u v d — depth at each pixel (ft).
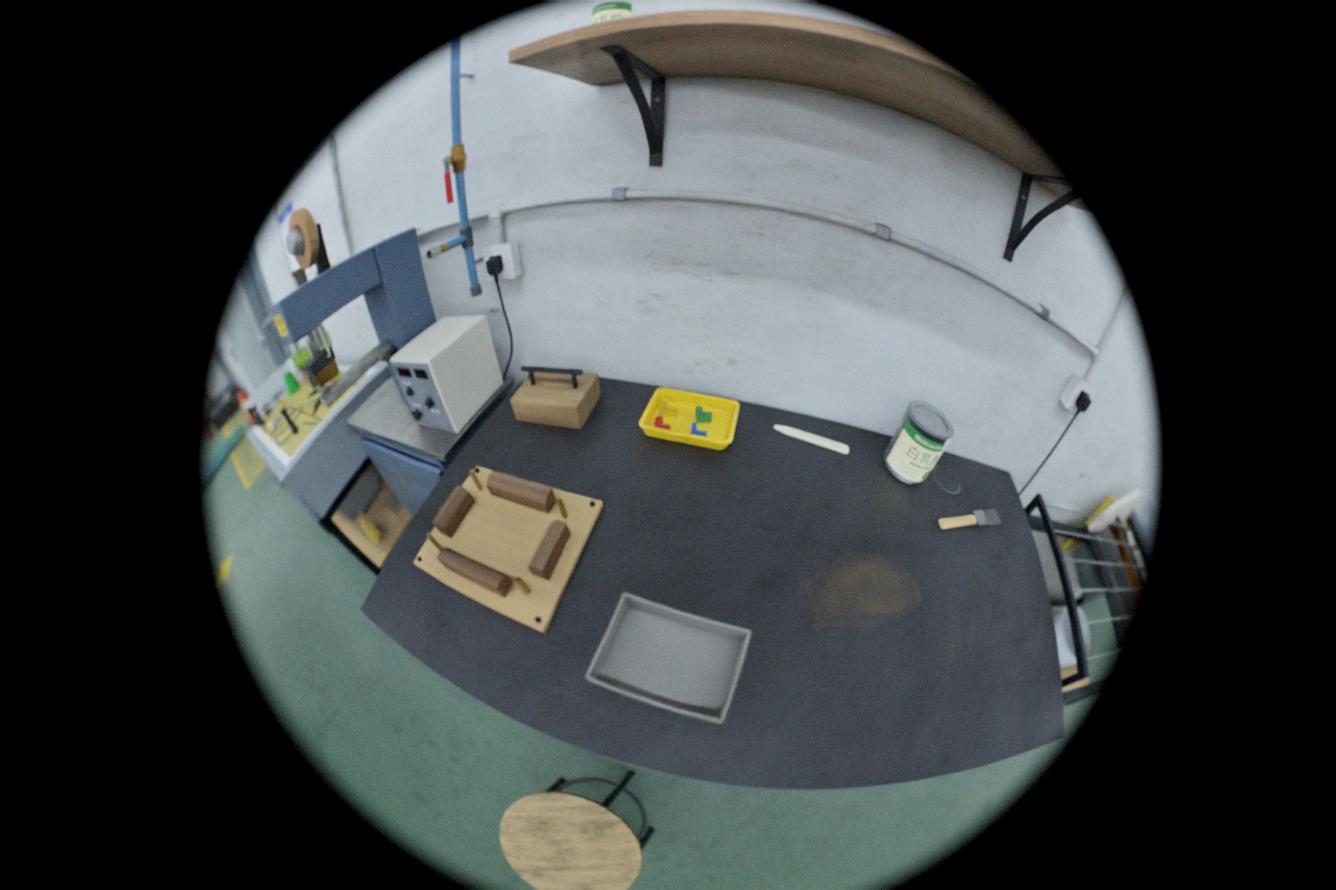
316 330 1.413
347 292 1.379
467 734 2.620
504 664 1.215
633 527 1.761
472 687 1.107
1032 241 0.968
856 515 1.836
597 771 2.598
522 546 1.599
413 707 2.653
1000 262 1.188
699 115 1.190
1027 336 1.394
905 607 1.430
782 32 0.431
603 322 2.346
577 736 1.037
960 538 1.696
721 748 1.032
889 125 0.925
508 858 0.929
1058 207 0.584
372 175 1.432
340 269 1.238
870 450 2.208
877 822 1.878
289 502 4.401
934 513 1.837
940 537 1.711
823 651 1.317
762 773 0.942
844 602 1.480
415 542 1.574
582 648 1.318
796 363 2.212
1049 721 0.710
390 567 1.437
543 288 2.225
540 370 2.159
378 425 2.355
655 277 2.024
